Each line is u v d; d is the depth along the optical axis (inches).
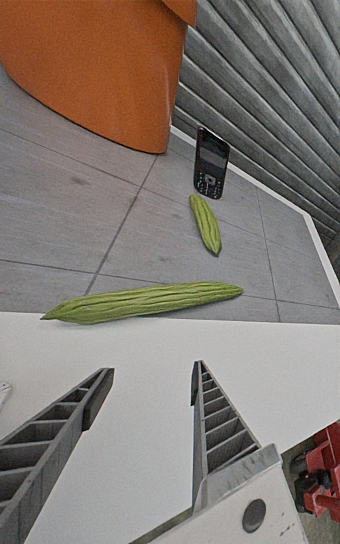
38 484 1.99
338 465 26.96
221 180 15.64
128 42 9.71
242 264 14.28
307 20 21.40
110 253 8.67
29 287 6.41
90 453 5.44
